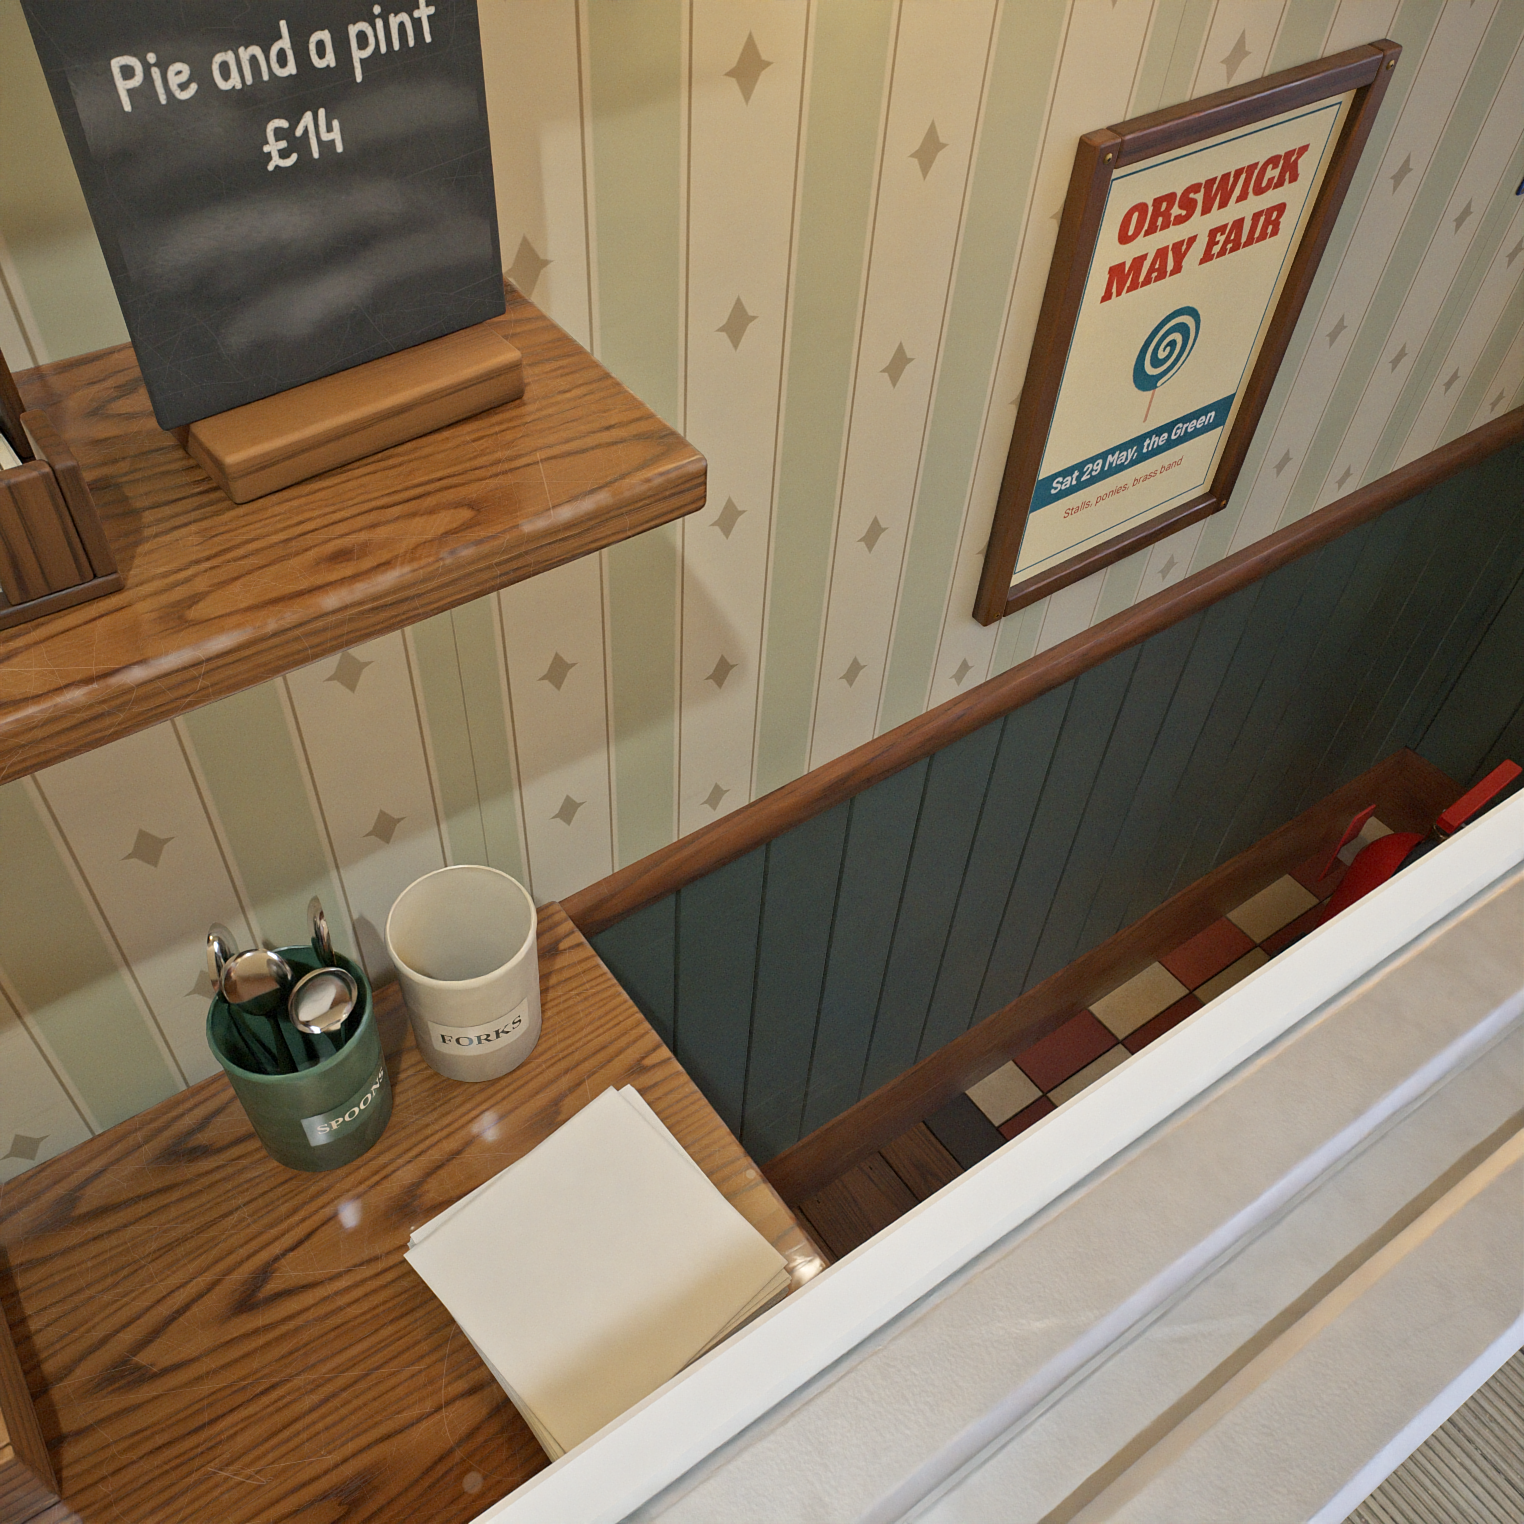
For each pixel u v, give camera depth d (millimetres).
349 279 532
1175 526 1259
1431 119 1117
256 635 489
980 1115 1950
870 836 1329
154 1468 763
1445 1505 813
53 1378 791
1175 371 1114
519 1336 795
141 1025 883
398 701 836
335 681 796
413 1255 822
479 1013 860
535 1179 857
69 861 765
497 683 879
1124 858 1807
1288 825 2144
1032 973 1880
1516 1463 831
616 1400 774
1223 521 1353
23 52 516
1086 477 1135
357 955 970
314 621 499
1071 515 1159
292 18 463
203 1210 859
